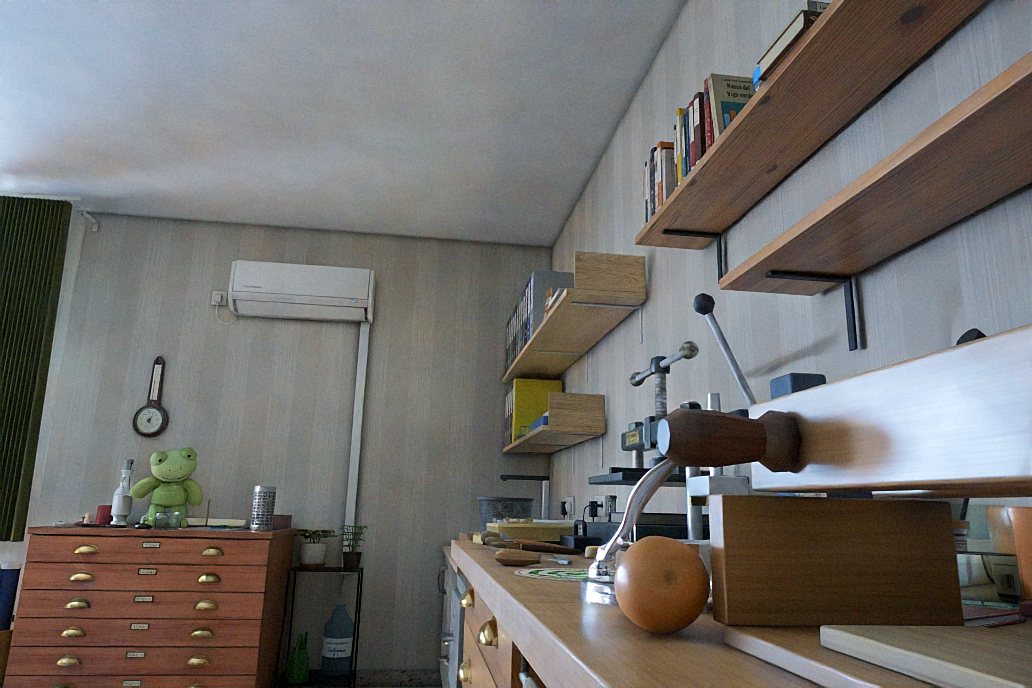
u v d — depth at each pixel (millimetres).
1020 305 941
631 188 2802
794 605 474
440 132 3158
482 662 1264
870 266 1264
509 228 4224
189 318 4098
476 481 4109
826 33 1093
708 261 1993
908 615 483
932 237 1113
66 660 2985
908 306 1159
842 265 1241
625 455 2674
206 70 2749
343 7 2377
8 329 3586
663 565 490
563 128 3096
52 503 3779
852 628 394
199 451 3940
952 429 325
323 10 2395
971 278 1029
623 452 2702
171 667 3053
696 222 1820
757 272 1290
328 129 3159
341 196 3848
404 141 3245
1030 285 928
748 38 1819
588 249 3489
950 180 919
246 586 3166
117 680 3014
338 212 4061
